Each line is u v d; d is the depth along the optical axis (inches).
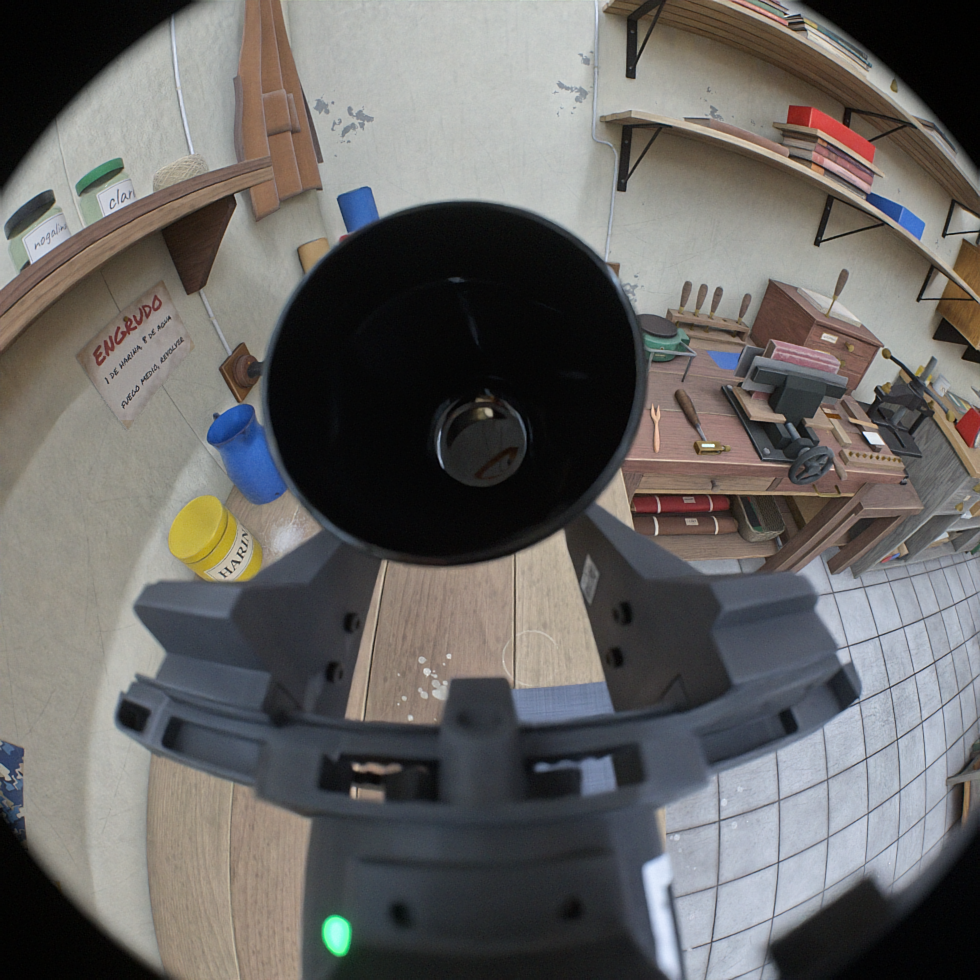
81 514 10.31
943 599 44.09
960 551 46.69
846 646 44.44
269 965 5.35
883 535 40.74
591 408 3.68
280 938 6.82
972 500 28.48
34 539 7.34
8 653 4.77
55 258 3.73
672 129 17.44
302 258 27.21
